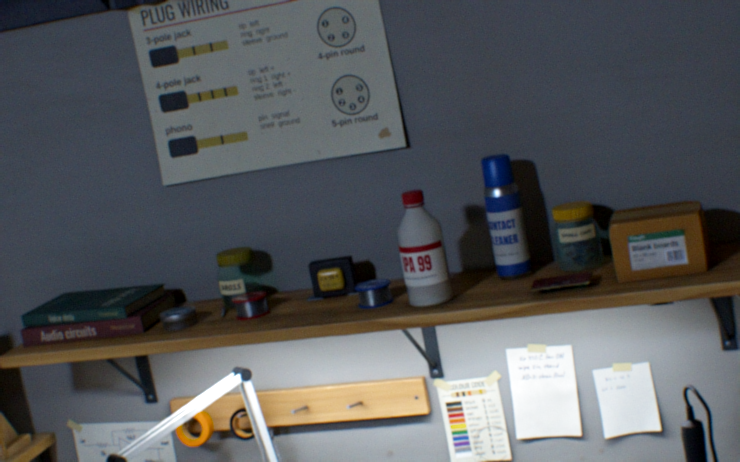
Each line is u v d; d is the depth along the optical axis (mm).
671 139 2487
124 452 2588
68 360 2602
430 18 2551
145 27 2692
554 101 2526
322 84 2626
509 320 2633
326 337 2734
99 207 2799
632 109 2493
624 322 2578
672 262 2349
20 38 2766
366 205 2657
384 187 2640
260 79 2654
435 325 2406
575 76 2507
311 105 2639
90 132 2769
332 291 2619
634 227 2350
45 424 2938
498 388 2667
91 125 2766
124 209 2785
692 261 2342
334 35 2601
